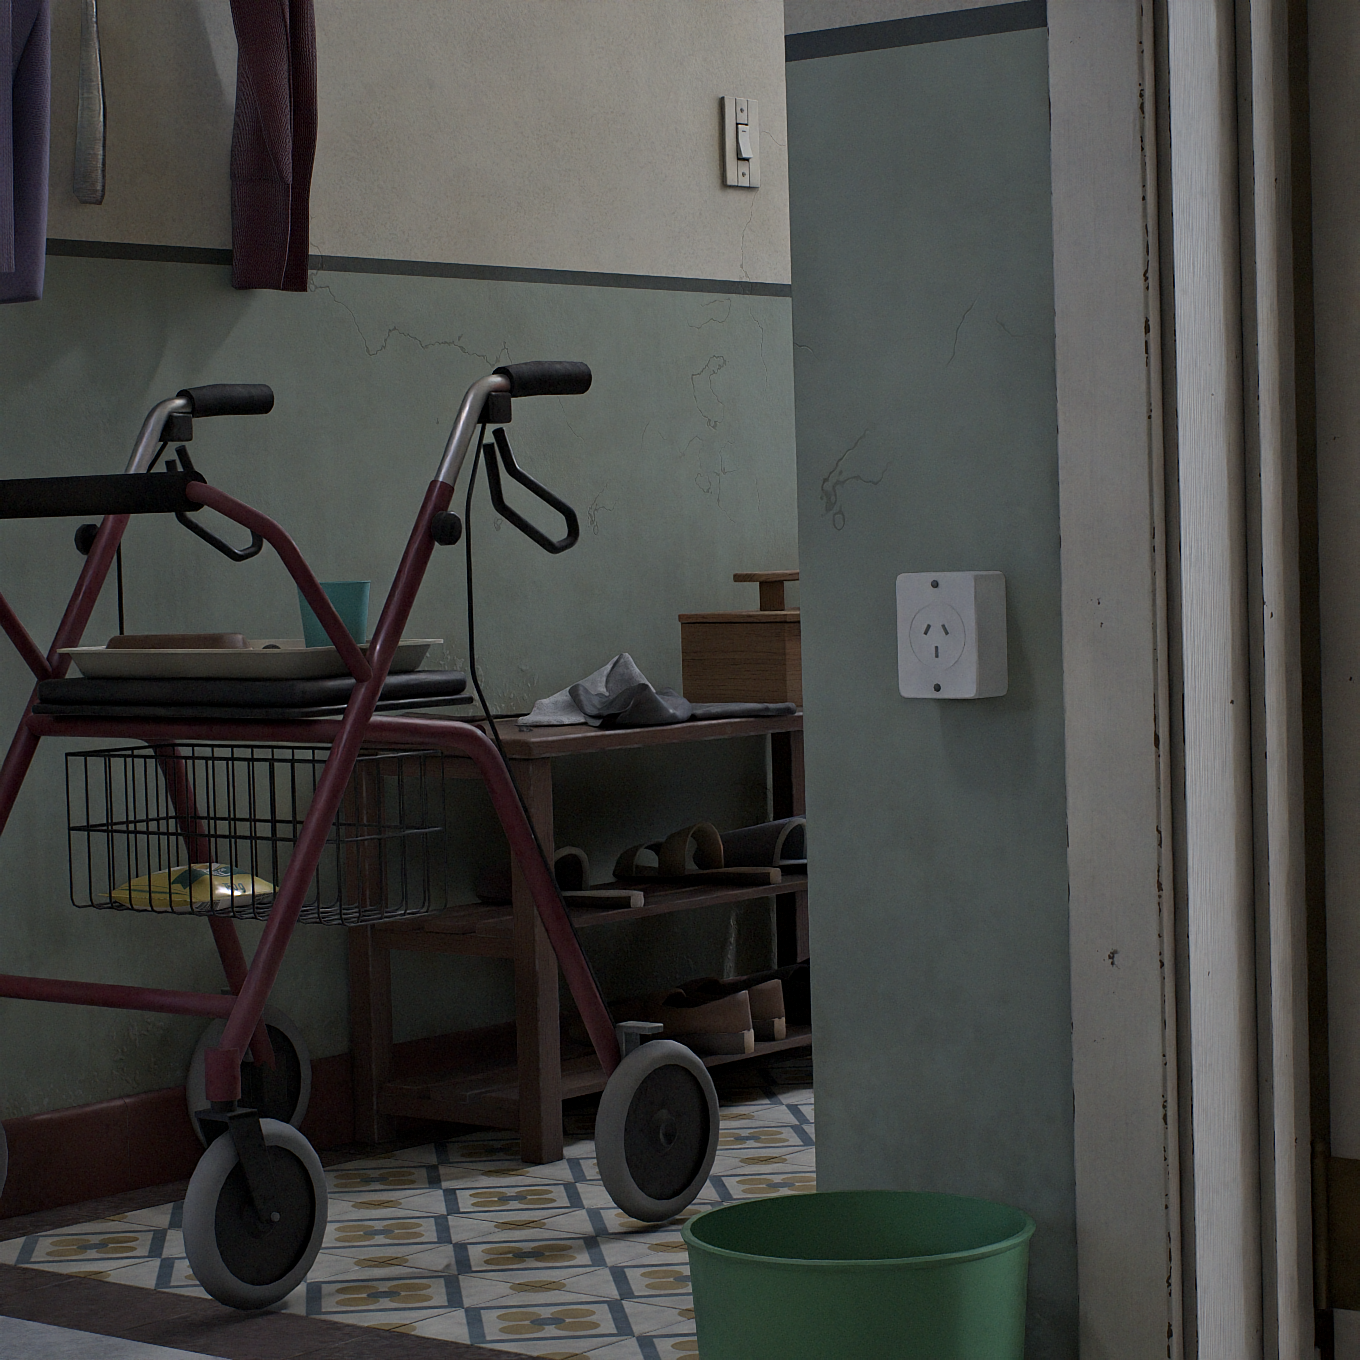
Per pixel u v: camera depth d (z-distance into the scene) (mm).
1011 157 2151
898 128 2204
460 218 4071
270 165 3741
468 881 4090
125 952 3667
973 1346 2028
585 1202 3522
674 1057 3387
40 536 3571
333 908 3340
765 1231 2192
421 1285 3154
